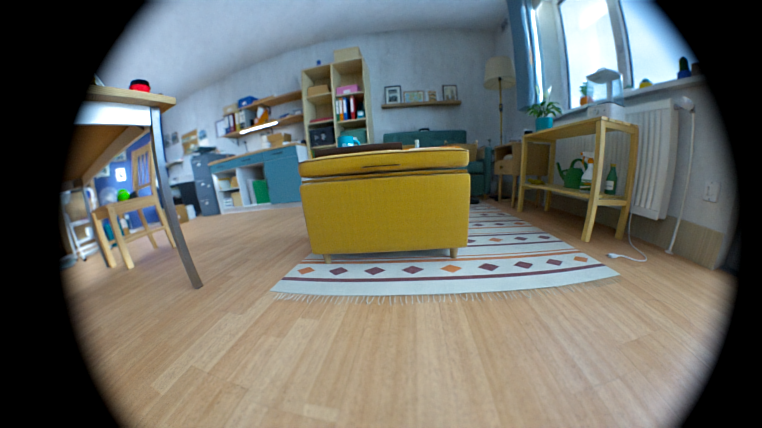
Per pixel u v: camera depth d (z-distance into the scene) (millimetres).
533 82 1293
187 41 1245
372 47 2205
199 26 1132
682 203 448
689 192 425
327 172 606
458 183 612
